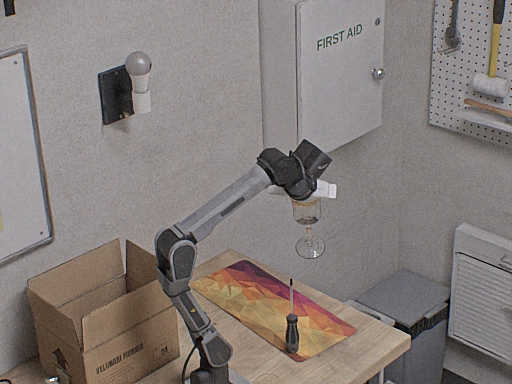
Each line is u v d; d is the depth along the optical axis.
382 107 3.185
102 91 2.298
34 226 2.274
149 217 2.556
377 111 2.901
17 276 2.296
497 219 3.163
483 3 2.889
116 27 2.289
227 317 2.520
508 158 3.049
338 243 3.236
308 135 2.693
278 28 2.591
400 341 2.404
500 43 2.896
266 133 2.772
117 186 2.442
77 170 2.332
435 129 3.213
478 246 3.175
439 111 3.145
